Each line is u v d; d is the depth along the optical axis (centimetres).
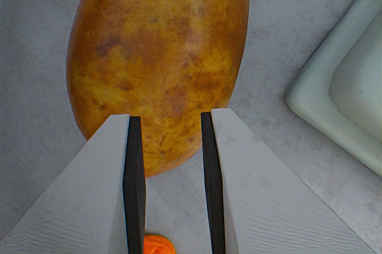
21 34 30.1
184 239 30.8
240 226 11.0
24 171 30.0
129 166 13.8
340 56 30.2
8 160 30.0
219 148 14.1
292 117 31.5
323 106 30.0
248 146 14.1
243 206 11.6
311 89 30.0
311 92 30.0
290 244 10.4
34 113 30.1
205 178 15.6
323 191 31.6
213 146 14.6
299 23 31.6
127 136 15.2
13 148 30.0
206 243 30.9
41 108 30.2
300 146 31.5
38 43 30.2
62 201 12.0
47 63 30.2
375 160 30.4
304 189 12.2
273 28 31.4
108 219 11.3
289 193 12.1
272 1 31.5
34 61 30.2
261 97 31.3
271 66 31.4
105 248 10.5
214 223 13.6
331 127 30.2
